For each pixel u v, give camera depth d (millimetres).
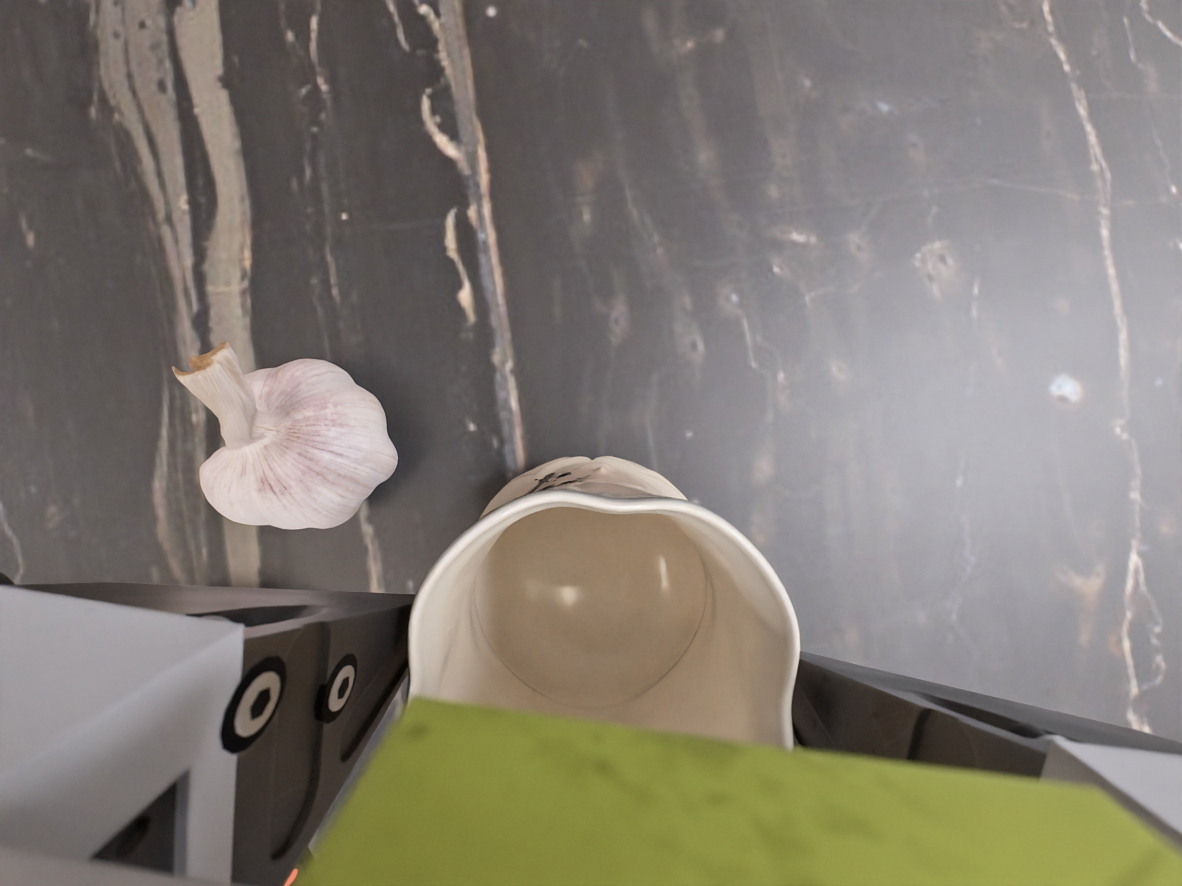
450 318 171
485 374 170
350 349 170
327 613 59
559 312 172
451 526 167
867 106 179
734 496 170
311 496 132
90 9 174
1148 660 171
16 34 173
